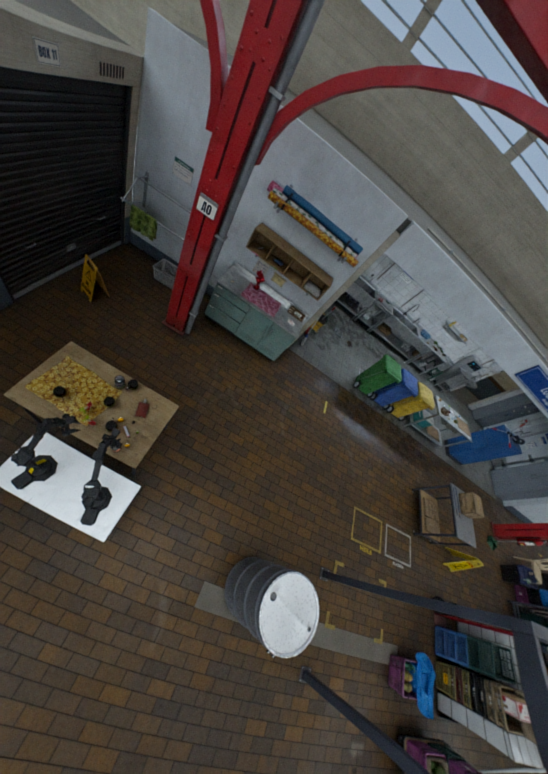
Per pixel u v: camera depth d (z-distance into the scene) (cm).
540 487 548.3
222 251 360.4
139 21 449.7
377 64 403.3
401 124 458.4
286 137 234.2
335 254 309.0
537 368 314.4
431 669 266.4
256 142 168.7
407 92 418.6
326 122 451.9
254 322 370.0
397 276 589.4
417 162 496.2
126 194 297.8
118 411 202.2
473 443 541.8
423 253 271.5
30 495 157.8
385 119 461.4
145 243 392.5
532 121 115.4
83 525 165.1
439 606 177.3
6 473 156.3
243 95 147.5
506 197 479.1
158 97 237.8
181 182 302.5
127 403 208.8
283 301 387.5
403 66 118.7
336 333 587.8
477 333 316.1
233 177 188.5
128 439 196.2
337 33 388.7
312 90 139.9
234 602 217.1
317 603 199.7
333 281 337.5
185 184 302.9
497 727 232.2
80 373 200.4
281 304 382.0
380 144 496.0
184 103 236.2
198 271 271.4
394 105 439.9
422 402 480.5
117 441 165.3
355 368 557.4
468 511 367.1
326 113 486.4
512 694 248.5
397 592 211.2
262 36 122.4
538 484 555.4
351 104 461.5
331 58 417.3
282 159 250.4
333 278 334.2
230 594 229.0
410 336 635.0
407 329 622.7
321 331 559.1
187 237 243.6
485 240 553.8
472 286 276.8
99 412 194.4
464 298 290.3
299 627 186.1
